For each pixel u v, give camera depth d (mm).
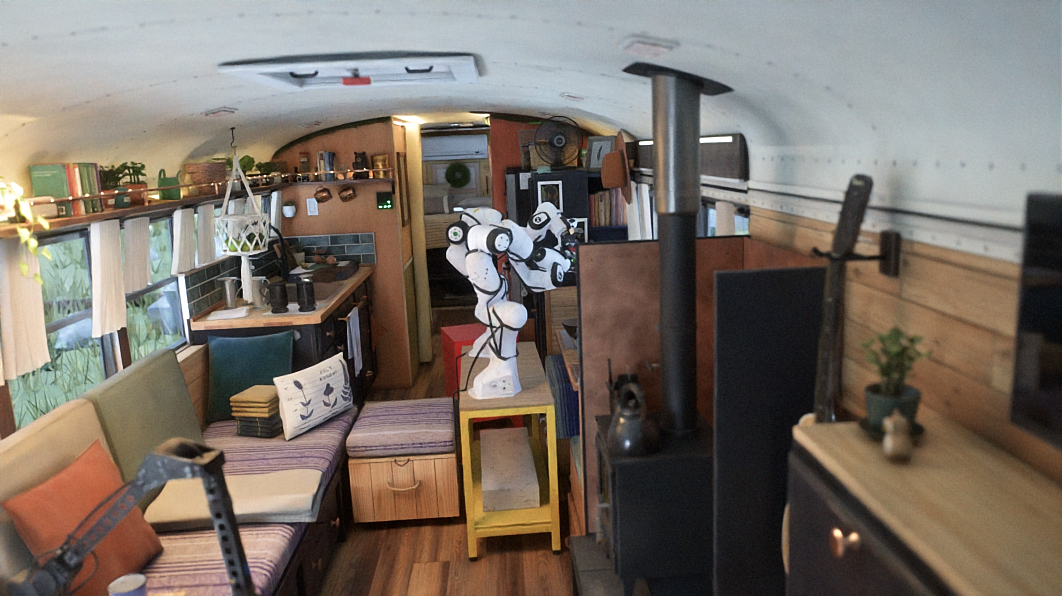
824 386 1570
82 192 2627
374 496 3423
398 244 5407
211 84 2408
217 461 1592
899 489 1100
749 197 2388
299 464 3122
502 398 3150
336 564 3217
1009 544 942
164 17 1412
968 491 1084
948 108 1255
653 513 2057
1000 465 1163
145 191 3004
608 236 4610
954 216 1315
